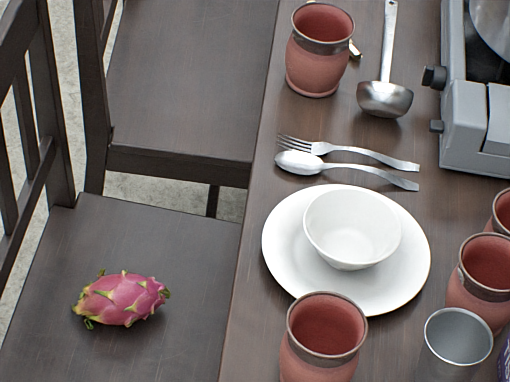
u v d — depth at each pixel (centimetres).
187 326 174.1
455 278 136.3
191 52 212.8
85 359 168.4
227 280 180.4
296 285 140.6
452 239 149.8
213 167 200.1
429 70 161.4
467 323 132.6
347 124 161.3
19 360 167.0
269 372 134.0
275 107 161.9
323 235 145.4
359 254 144.6
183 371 168.9
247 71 211.0
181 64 210.4
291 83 164.1
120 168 202.0
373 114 161.2
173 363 169.6
